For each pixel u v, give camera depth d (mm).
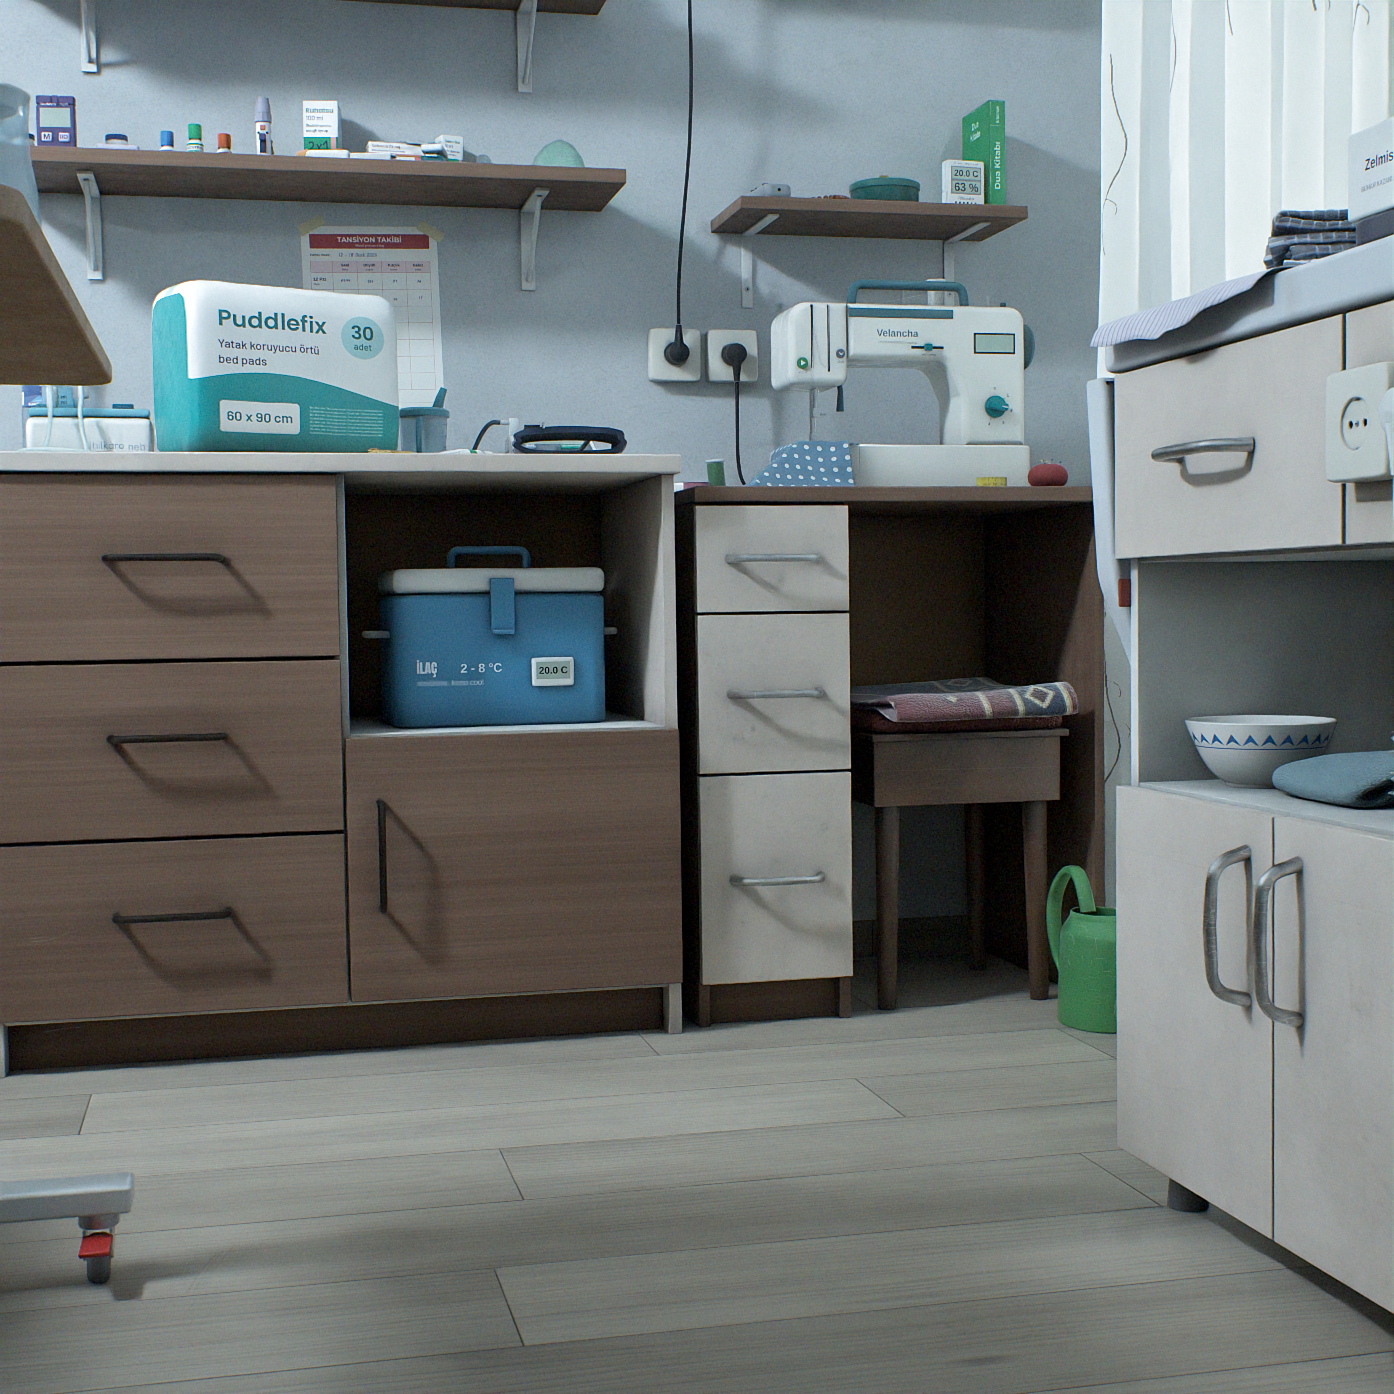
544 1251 1793
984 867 3123
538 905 2624
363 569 3027
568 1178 2021
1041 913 2883
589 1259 1769
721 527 2694
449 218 3059
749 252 3168
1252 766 1794
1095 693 2853
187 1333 1601
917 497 2755
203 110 2966
